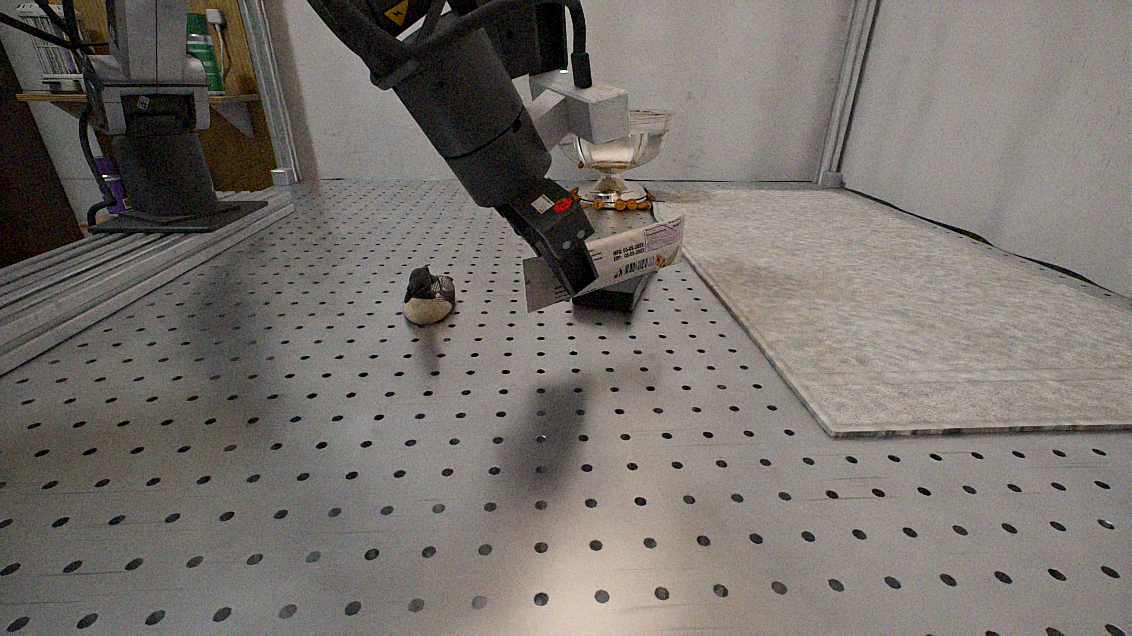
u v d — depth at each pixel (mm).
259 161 1569
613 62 942
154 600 204
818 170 1023
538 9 339
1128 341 414
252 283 504
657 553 228
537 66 340
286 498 253
